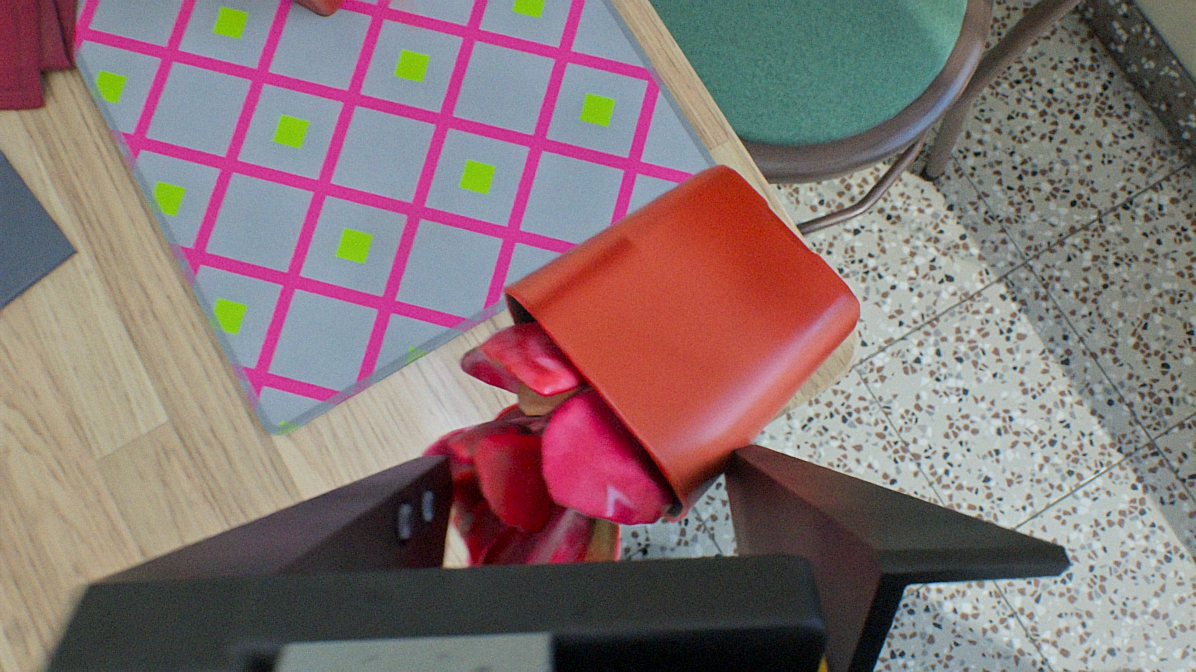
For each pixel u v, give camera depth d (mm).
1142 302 1191
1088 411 1165
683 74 467
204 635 77
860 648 90
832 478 129
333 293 444
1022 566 81
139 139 460
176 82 466
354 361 437
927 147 1235
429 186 454
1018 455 1156
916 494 1148
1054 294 1195
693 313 171
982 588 1126
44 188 459
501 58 466
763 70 755
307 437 434
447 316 441
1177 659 1108
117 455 434
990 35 1265
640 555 1071
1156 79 1203
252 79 466
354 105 462
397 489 132
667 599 74
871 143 753
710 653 75
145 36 471
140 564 88
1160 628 1115
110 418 437
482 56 467
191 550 94
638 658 75
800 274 176
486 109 461
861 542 87
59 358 443
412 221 450
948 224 1214
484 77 464
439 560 162
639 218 180
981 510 1144
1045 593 1124
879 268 1204
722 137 460
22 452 434
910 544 85
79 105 468
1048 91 1248
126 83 466
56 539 426
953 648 1113
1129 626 1115
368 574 76
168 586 81
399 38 469
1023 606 1121
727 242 178
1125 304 1191
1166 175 1224
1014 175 1226
